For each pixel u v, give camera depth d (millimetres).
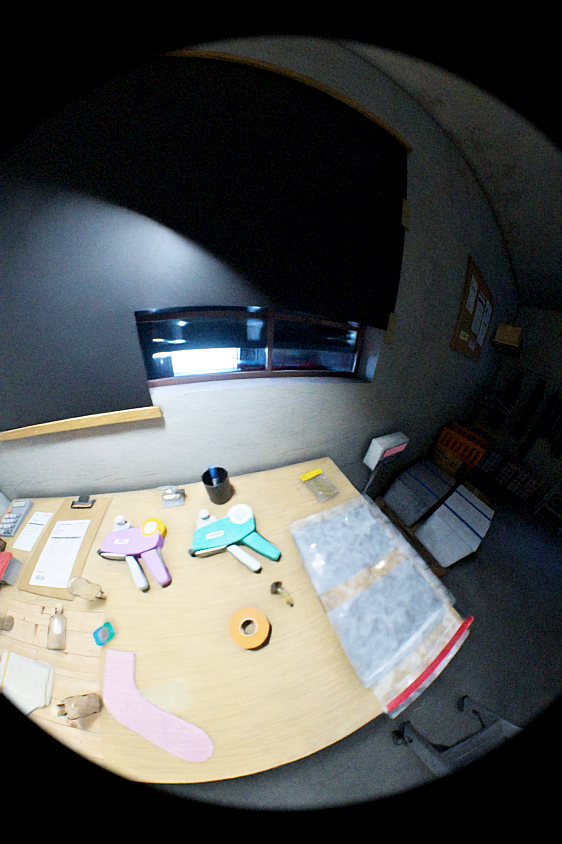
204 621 204
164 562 283
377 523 418
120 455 391
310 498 513
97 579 200
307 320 491
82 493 382
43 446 263
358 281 385
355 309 429
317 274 346
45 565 153
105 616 145
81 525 287
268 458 609
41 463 274
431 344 636
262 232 258
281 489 540
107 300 217
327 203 245
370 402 662
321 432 641
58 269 129
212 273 276
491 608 411
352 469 890
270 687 114
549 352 803
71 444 308
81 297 185
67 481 340
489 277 558
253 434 532
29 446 237
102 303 214
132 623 157
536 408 892
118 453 386
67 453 311
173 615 199
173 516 404
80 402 281
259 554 349
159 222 179
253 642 170
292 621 223
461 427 1215
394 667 122
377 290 416
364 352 612
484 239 392
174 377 443
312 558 338
